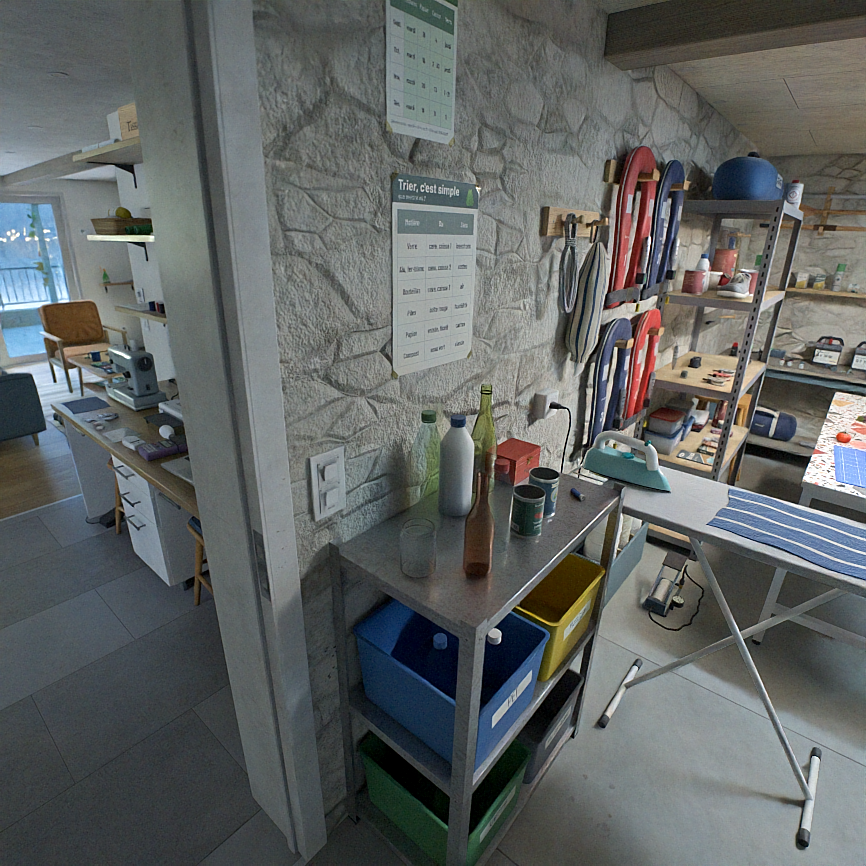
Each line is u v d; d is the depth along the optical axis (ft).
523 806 4.802
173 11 2.237
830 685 6.317
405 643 4.583
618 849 4.569
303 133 2.697
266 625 3.499
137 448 6.979
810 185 11.809
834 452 6.909
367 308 3.380
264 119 2.513
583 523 4.057
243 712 4.378
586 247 5.667
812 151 11.230
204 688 6.183
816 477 6.172
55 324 17.847
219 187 2.439
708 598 7.925
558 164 4.769
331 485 3.497
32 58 6.074
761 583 8.280
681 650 6.903
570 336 5.639
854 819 4.763
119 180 9.619
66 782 5.009
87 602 7.554
